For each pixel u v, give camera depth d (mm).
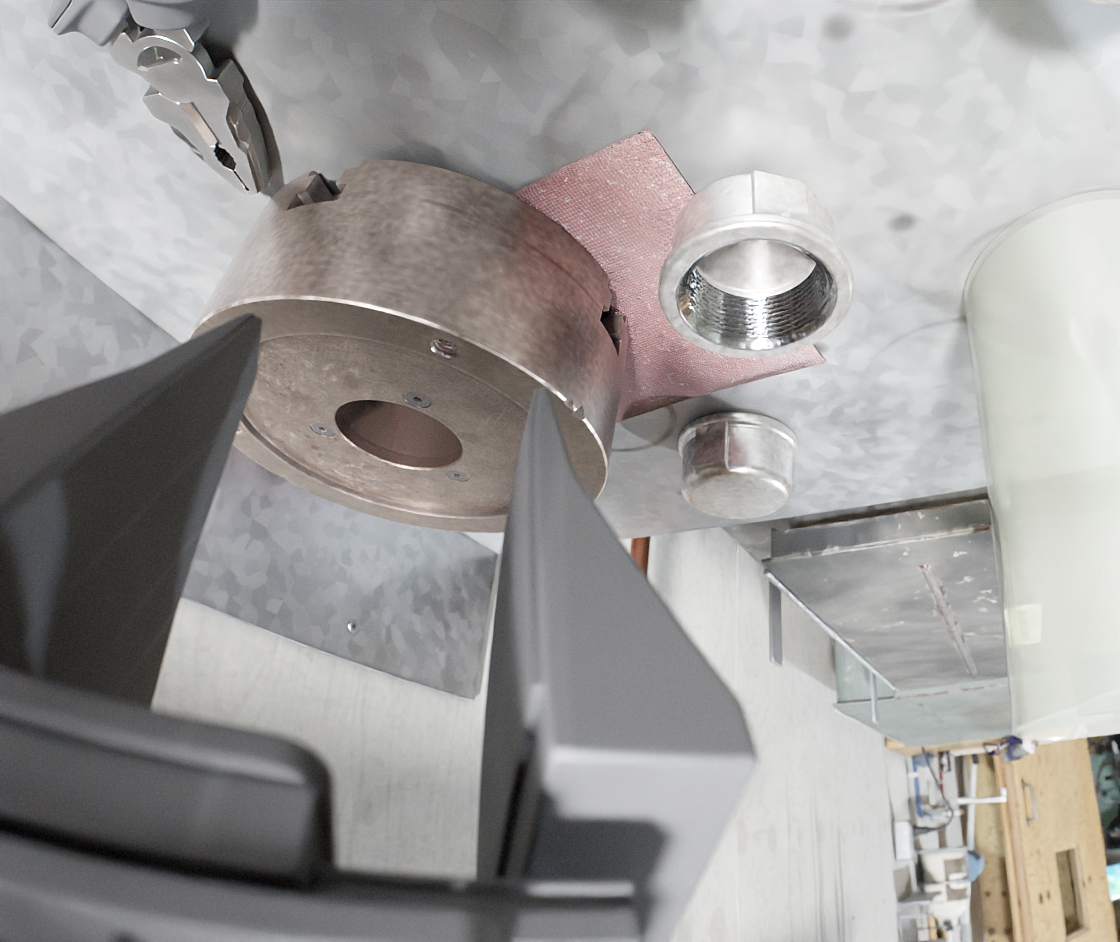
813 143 216
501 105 191
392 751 345
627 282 257
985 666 871
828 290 227
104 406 58
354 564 348
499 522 282
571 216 228
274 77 168
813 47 188
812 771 1119
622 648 69
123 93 158
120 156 175
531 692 61
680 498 417
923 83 200
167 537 73
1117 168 230
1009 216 247
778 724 1009
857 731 1482
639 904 67
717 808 64
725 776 62
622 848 62
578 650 66
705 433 337
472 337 184
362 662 337
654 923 70
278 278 164
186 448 76
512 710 71
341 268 170
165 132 173
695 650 74
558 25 173
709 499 344
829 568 516
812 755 1137
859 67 194
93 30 123
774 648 545
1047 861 3002
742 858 777
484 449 237
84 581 54
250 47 158
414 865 333
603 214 228
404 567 386
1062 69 197
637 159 212
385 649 356
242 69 163
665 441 360
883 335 300
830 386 329
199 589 249
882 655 770
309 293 163
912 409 350
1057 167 229
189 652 240
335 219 179
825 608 602
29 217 184
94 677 56
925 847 2056
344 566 340
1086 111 210
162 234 207
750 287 255
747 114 205
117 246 207
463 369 194
